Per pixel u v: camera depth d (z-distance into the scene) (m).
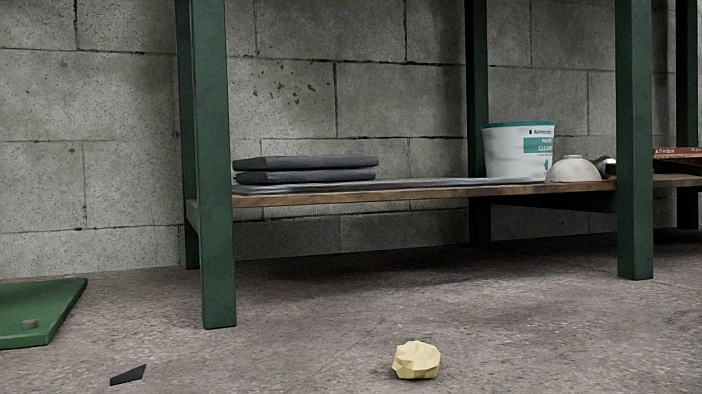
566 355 0.708
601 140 1.970
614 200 1.194
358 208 1.686
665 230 1.987
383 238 1.714
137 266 1.490
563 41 1.908
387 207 1.716
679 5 1.981
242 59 1.564
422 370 0.623
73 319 0.965
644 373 0.640
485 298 1.031
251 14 1.567
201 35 0.857
